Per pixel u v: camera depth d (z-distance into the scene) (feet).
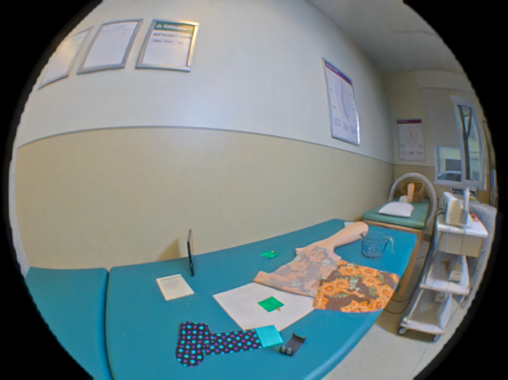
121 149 1.904
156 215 2.263
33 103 0.671
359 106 5.352
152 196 2.214
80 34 0.820
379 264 1.853
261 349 0.904
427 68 4.757
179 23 1.915
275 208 3.418
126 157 1.959
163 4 1.615
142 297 1.329
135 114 1.941
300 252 2.304
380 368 1.511
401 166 8.141
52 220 1.313
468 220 1.388
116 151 1.867
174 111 2.247
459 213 1.600
